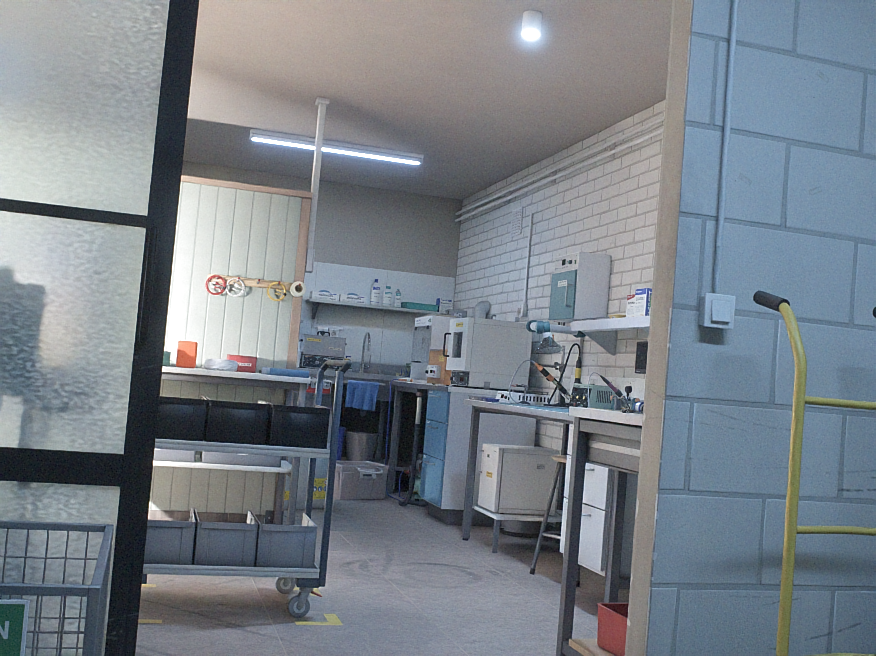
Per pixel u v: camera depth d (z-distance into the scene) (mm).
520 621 3726
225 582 3962
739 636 2387
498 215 7461
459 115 5734
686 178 2373
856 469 2497
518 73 4870
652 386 2406
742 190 2418
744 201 2419
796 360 2094
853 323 2506
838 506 2479
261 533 3478
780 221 2448
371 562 4649
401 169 7369
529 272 6720
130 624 2095
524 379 6261
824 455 2471
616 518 3801
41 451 2053
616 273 5446
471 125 5936
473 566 4765
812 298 2471
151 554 3368
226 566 3402
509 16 4124
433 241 8310
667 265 2392
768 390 2426
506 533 5842
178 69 2153
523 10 4045
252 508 5411
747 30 2434
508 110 5543
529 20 4035
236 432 3462
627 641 2402
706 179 2389
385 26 4367
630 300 4834
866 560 2500
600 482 3896
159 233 2133
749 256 2420
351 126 6202
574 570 2922
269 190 5467
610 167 5642
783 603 2059
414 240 8261
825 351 2478
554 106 5388
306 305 7980
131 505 2102
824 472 2469
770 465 2423
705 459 2369
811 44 2488
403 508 6654
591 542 3921
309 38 4609
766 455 2420
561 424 5965
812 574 2451
